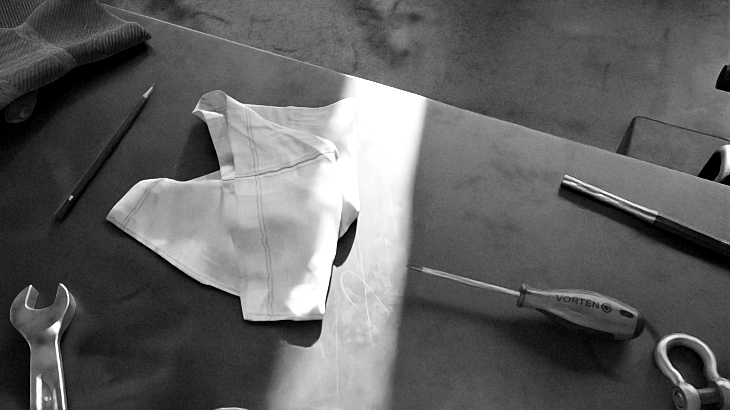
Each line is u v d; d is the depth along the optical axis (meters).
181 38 0.701
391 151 0.605
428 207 0.567
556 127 1.666
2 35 0.669
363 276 0.529
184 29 0.710
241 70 0.671
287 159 0.576
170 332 0.504
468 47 1.846
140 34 0.687
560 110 1.700
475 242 0.546
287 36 1.887
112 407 0.471
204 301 0.519
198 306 0.516
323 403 0.470
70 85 0.663
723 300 0.511
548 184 0.579
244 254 0.533
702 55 1.810
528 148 0.604
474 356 0.488
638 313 0.477
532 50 1.834
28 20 0.691
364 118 0.629
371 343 0.496
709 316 0.503
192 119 0.633
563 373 0.479
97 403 0.473
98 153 0.610
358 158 0.601
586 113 1.692
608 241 0.544
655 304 0.510
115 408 0.470
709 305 0.509
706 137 1.218
